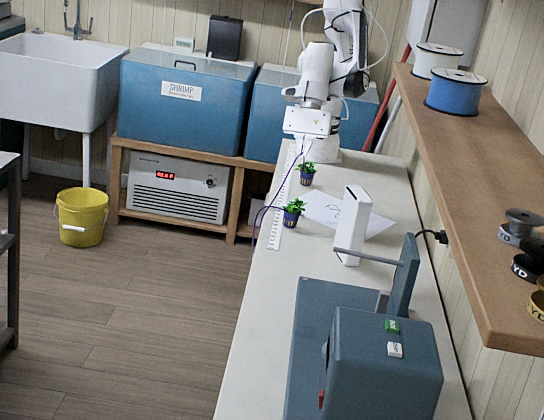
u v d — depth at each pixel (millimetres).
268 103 3513
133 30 3942
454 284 1700
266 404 1289
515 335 671
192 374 2767
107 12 3916
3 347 2628
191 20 3894
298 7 3821
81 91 3471
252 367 1383
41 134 4228
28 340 2811
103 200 3643
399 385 1134
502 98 1570
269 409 1278
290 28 3867
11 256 2584
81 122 3544
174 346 2916
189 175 3742
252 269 1745
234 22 3726
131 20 3922
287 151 2613
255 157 3629
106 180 4125
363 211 1775
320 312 1551
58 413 2466
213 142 3616
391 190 2404
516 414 1166
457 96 1405
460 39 1917
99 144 4222
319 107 2009
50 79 3459
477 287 745
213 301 3279
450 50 1710
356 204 1774
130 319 3045
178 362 2823
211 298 3300
